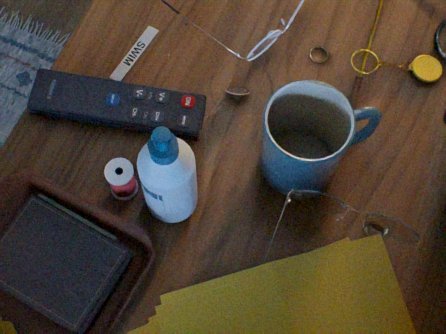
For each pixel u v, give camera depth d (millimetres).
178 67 728
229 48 738
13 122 1644
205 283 605
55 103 688
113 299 631
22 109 1658
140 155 581
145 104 690
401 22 754
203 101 693
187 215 655
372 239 614
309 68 731
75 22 1759
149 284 641
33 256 628
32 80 1688
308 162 586
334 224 666
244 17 753
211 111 710
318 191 670
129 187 650
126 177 633
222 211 669
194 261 650
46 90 694
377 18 751
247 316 591
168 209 622
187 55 734
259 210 670
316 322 585
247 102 714
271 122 651
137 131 700
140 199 672
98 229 647
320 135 689
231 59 733
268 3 761
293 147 691
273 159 614
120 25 746
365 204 675
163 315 602
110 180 632
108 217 639
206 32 745
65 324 606
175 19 751
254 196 676
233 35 744
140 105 689
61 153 689
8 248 630
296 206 673
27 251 629
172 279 643
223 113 709
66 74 701
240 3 760
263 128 601
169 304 604
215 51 736
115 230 651
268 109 605
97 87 696
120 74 723
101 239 635
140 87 695
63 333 619
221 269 648
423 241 662
